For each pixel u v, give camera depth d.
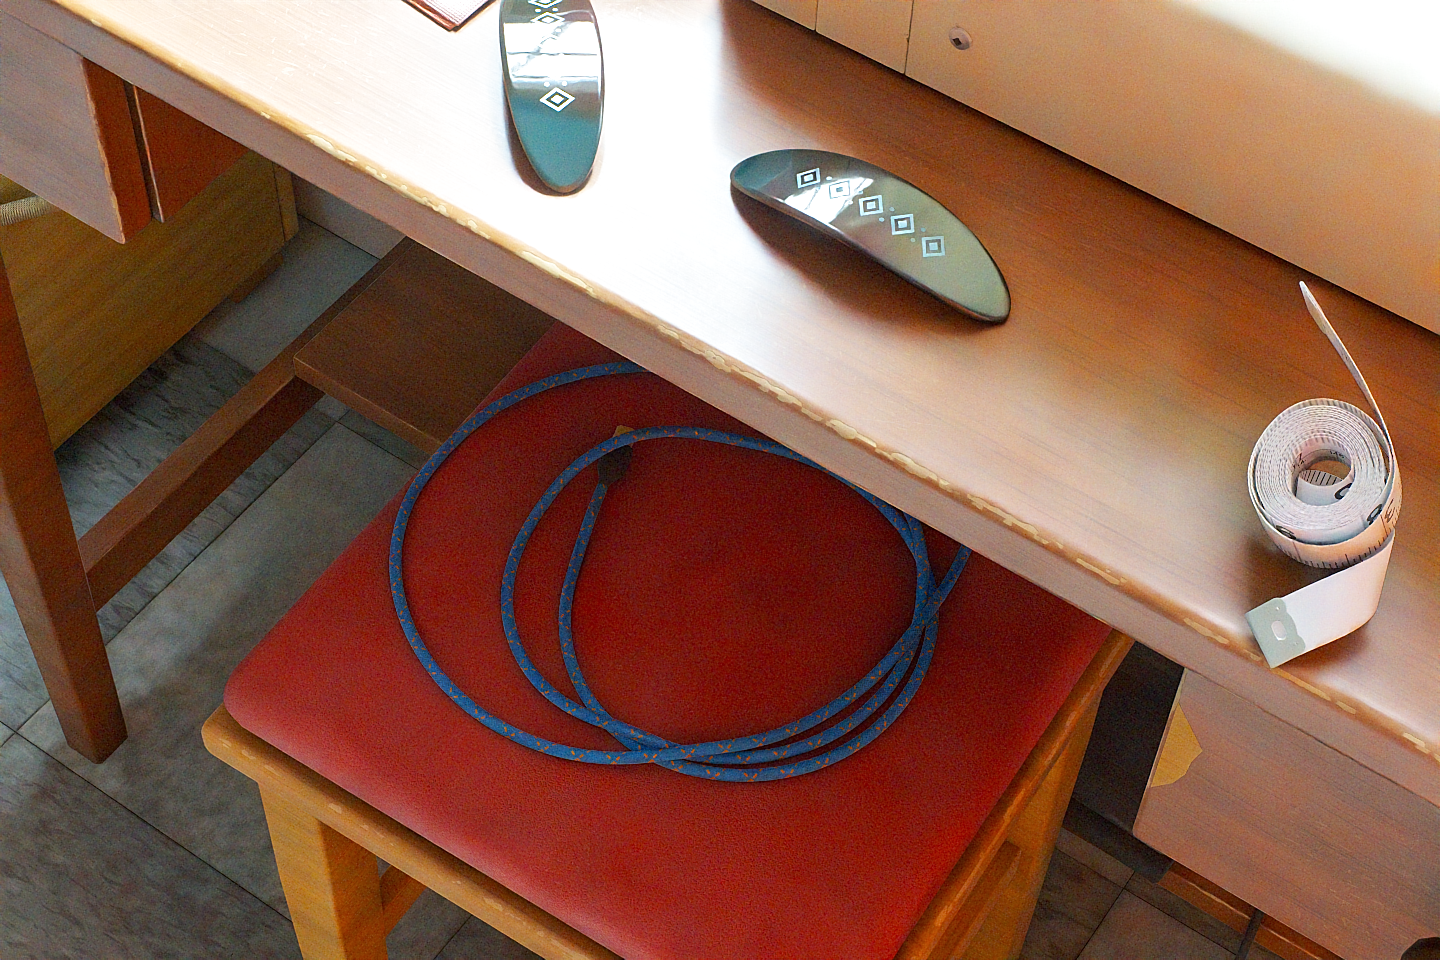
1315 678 0.654
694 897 0.933
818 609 1.015
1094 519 0.683
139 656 1.527
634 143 0.768
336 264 1.732
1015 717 0.988
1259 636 0.656
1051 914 1.437
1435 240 0.699
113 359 1.591
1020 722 0.987
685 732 0.977
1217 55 0.702
